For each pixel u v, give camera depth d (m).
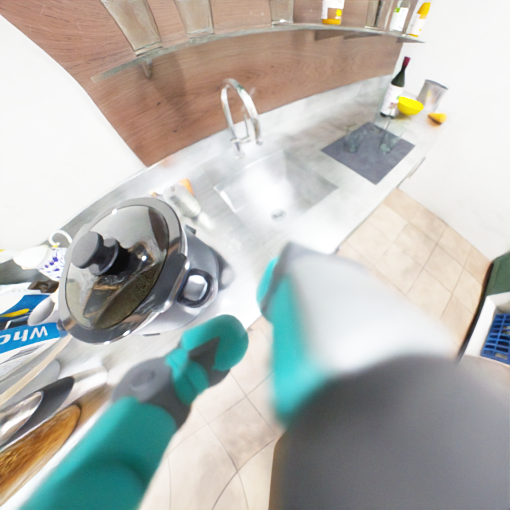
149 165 0.501
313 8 0.441
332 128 0.752
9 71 0.213
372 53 0.791
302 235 0.457
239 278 0.398
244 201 0.743
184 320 0.280
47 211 0.346
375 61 0.858
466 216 1.268
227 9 0.325
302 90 0.705
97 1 0.208
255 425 0.760
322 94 0.799
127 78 0.308
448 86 0.859
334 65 0.707
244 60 0.468
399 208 1.570
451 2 0.607
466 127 0.923
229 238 0.456
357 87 0.936
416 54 0.878
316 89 0.752
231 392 0.864
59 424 0.215
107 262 0.190
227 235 0.462
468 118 0.877
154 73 0.344
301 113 0.802
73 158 0.337
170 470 0.622
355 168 0.591
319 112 0.845
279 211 0.738
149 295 0.185
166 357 0.055
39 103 0.238
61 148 0.300
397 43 0.840
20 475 0.195
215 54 0.405
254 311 0.358
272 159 0.676
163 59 0.334
